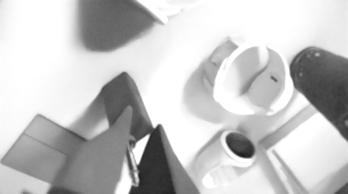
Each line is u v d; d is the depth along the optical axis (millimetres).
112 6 161
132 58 190
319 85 196
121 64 191
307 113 281
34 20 153
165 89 217
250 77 233
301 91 226
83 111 210
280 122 293
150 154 141
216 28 191
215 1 176
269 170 365
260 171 358
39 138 212
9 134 204
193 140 269
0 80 172
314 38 221
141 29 177
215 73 190
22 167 228
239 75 228
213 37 195
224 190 364
